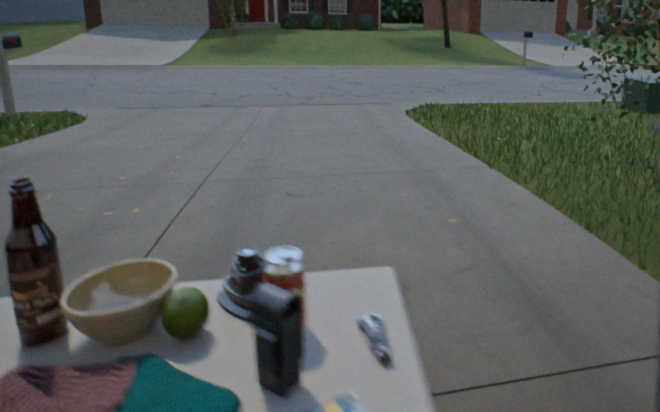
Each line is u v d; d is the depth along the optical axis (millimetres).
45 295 704
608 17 4438
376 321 761
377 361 701
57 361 684
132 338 727
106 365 658
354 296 862
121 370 652
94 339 731
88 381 637
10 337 732
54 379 642
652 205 3537
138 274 809
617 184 4096
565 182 4024
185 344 725
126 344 721
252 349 718
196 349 715
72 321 679
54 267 713
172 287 745
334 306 831
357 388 649
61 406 572
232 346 723
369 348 728
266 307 614
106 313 668
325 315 805
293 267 719
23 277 685
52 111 8390
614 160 5196
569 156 5136
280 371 620
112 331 684
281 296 614
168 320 699
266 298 618
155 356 683
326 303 839
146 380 632
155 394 595
